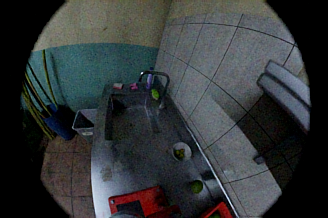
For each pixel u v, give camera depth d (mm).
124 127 719
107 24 506
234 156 255
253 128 202
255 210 112
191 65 450
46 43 294
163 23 675
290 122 101
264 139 166
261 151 169
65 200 338
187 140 503
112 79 905
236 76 246
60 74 556
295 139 79
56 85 589
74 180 562
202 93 403
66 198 361
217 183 290
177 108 615
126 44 710
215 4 225
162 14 603
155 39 776
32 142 423
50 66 440
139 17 567
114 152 379
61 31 326
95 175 265
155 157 425
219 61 297
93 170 276
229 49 246
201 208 253
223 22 230
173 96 654
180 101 577
